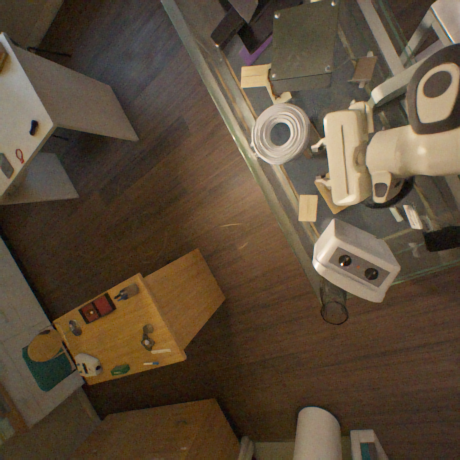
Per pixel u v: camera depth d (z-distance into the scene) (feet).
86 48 6.667
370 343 5.650
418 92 1.116
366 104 1.427
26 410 8.595
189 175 6.399
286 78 1.986
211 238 6.610
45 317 10.231
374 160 1.393
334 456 5.491
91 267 8.867
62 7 6.642
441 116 1.075
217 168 6.050
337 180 1.732
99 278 8.845
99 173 7.600
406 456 5.985
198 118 5.923
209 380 7.956
